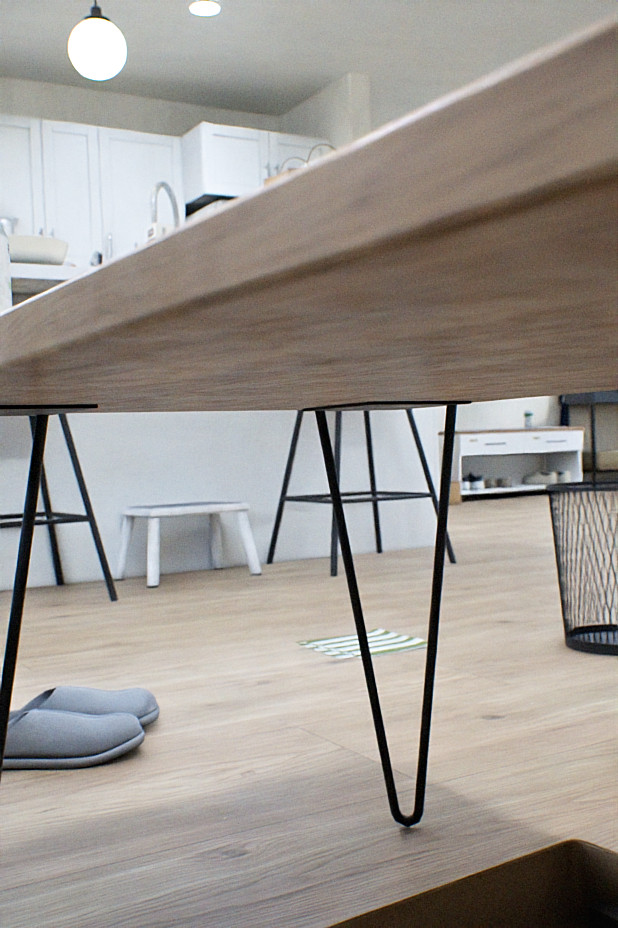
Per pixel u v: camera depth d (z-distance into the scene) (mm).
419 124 189
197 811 1092
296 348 390
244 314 287
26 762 1259
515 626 2106
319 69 5515
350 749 1295
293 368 487
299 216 225
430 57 5403
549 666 1724
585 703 1476
